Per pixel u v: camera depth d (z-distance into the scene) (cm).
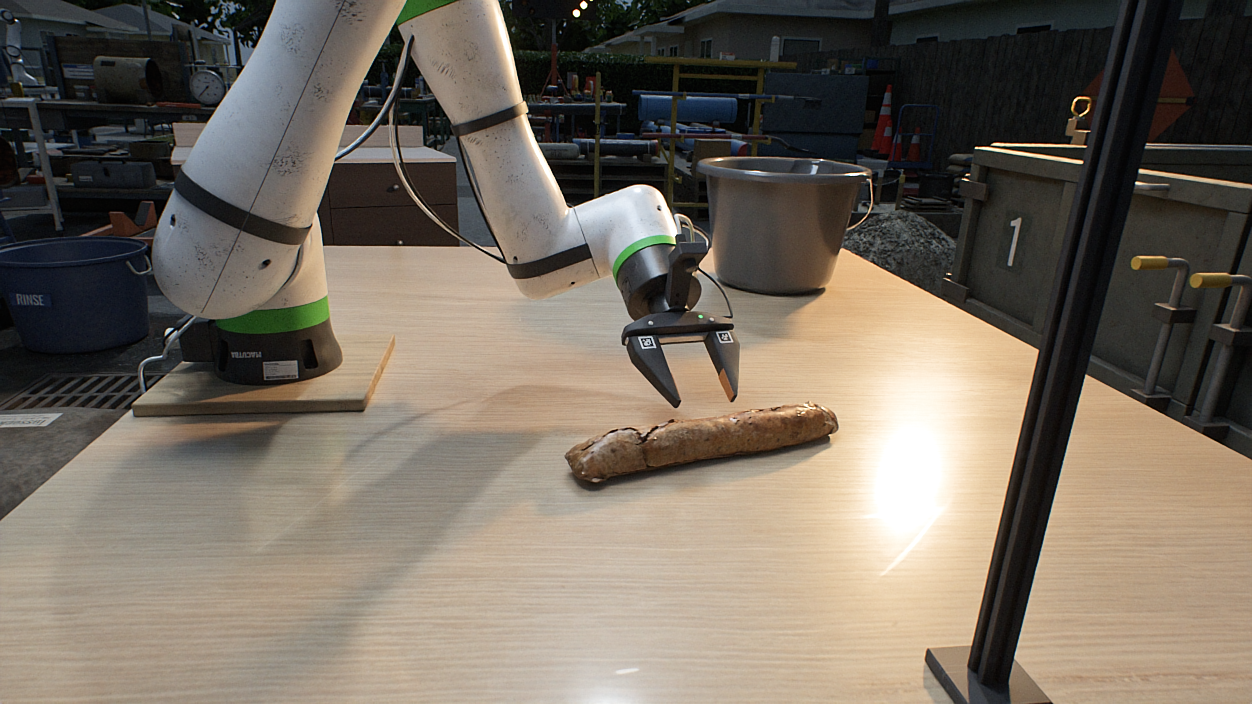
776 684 53.8
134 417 90.8
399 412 94.6
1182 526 75.9
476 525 71.4
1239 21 623.1
